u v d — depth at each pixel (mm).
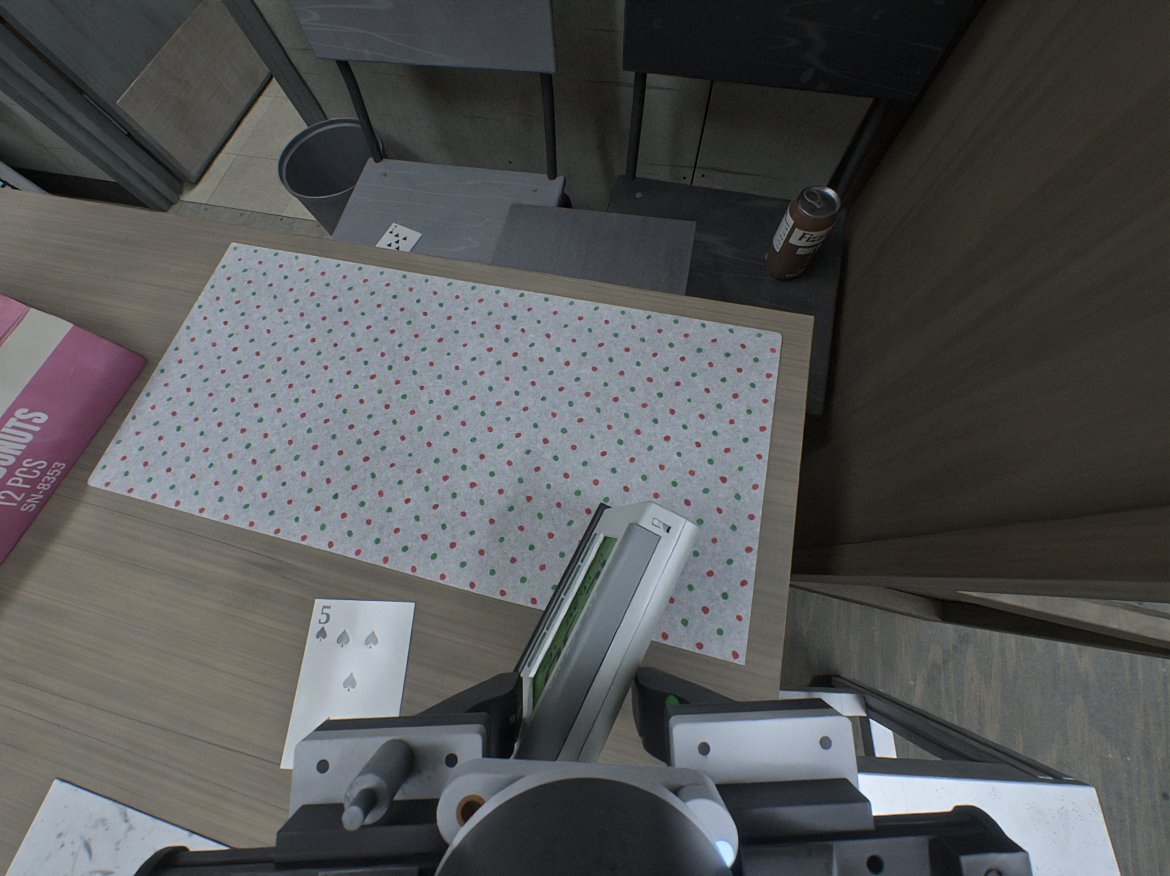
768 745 96
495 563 253
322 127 892
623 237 695
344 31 613
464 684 237
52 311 343
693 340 290
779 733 96
